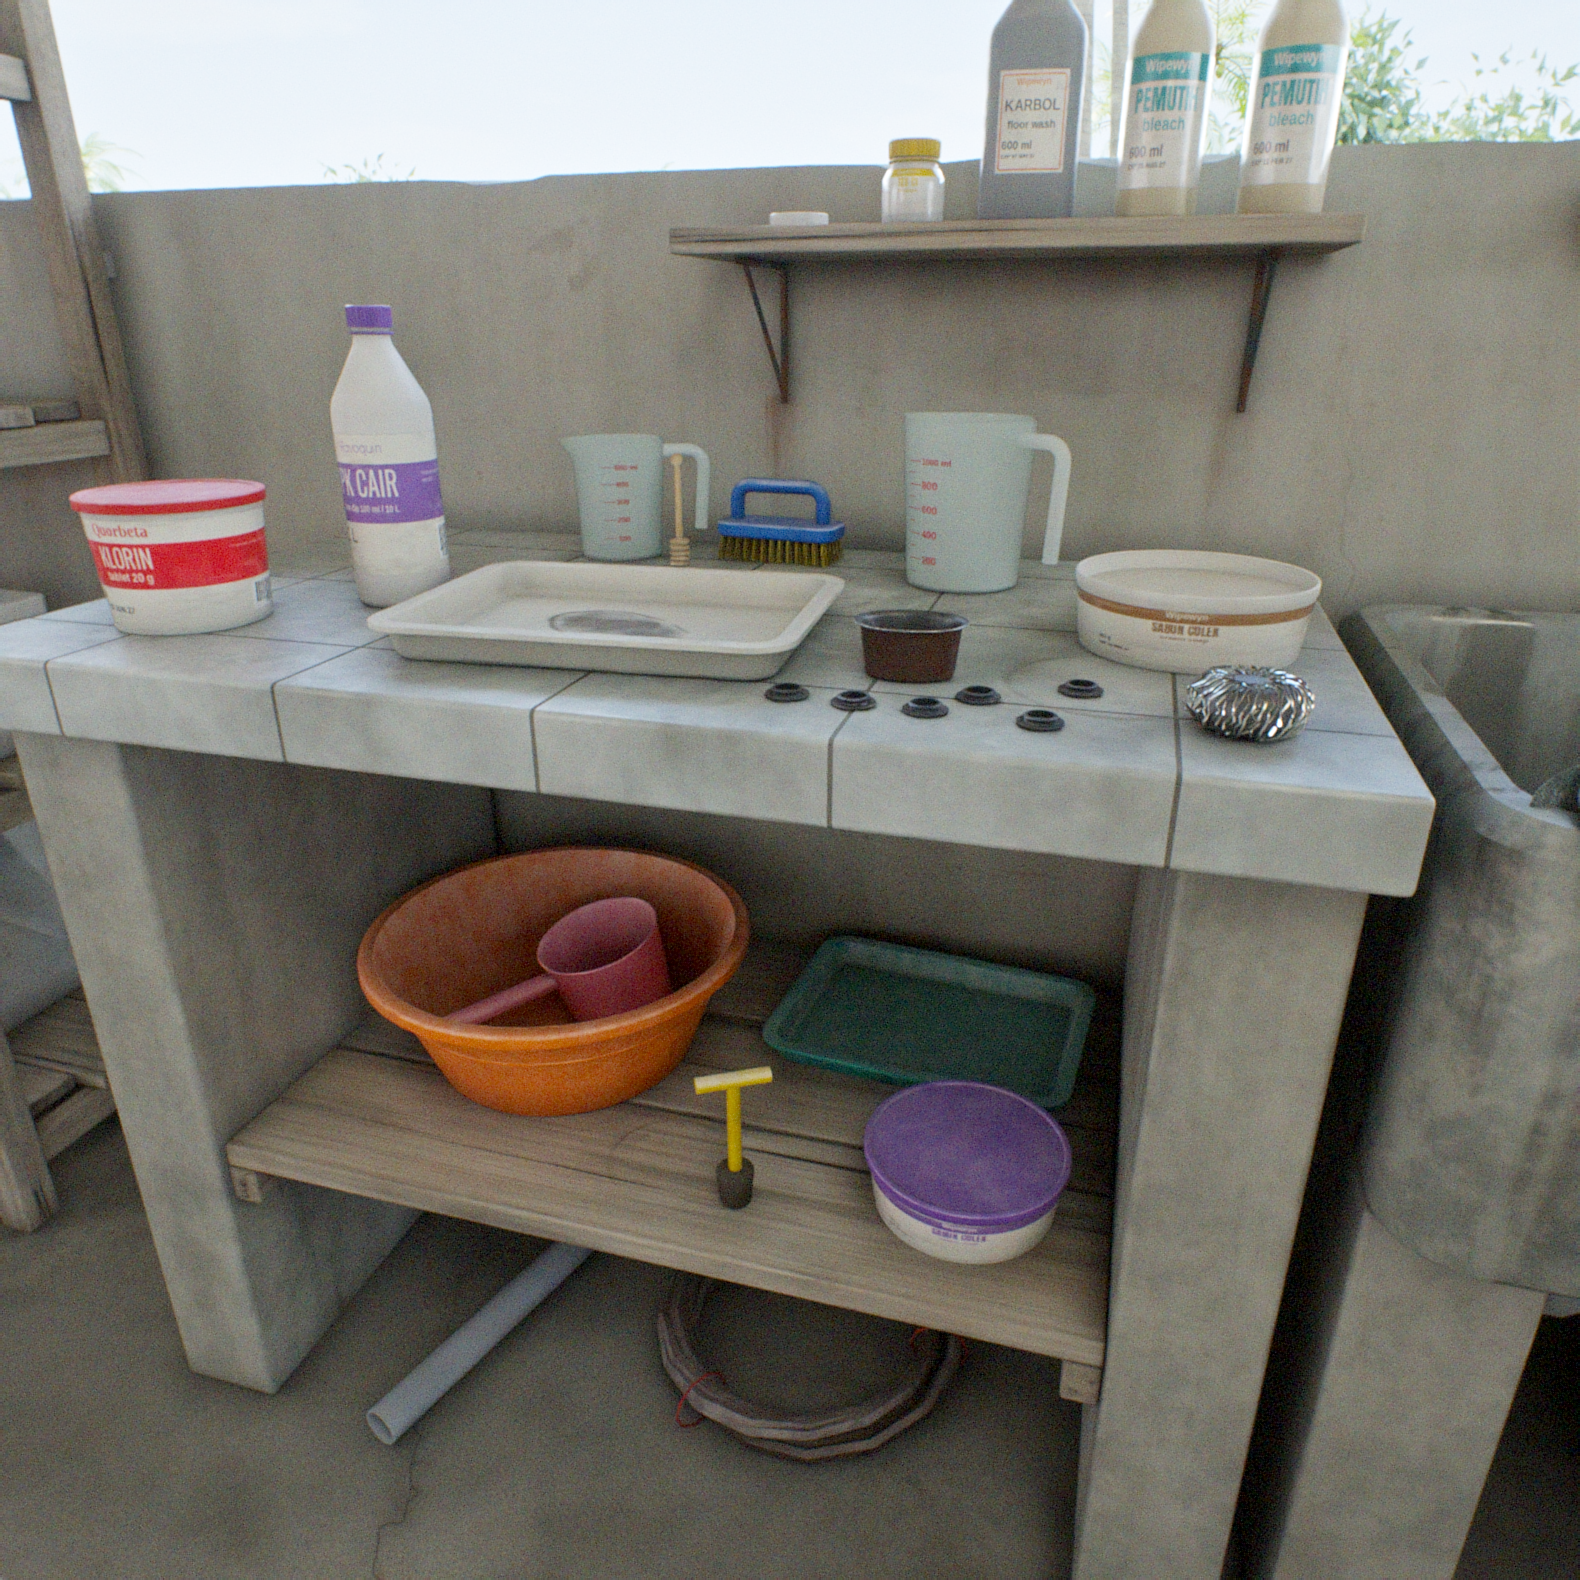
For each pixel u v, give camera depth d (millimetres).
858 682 786
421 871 1354
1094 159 1073
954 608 987
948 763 663
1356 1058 829
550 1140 1086
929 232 962
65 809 957
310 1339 1244
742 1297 1318
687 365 1234
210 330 1383
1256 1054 731
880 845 1383
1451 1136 682
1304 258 1039
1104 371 1119
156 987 1008
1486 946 640
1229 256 1055
